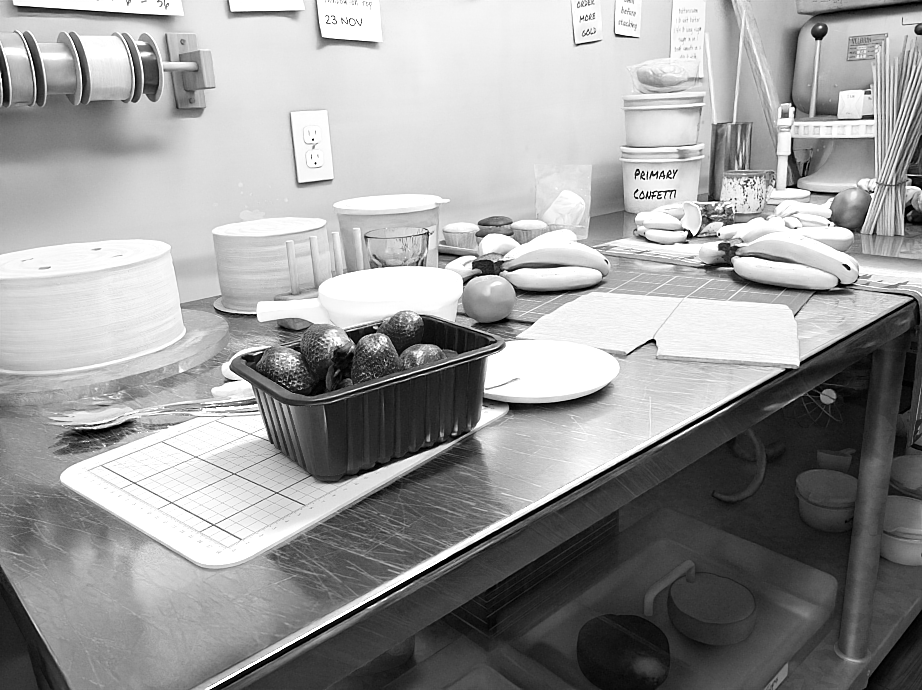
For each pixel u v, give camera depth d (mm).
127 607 410
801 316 866
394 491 519
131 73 971
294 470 551
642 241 1346
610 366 707
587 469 536
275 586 422
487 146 1544
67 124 1023
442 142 1463
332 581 423
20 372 759
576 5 1639
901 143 1232
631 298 951
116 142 1069
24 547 473
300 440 516
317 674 389
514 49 1543
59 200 1034
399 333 609
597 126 1763
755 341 765
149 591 423
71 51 932
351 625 398
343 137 1314
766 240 983
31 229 1018
